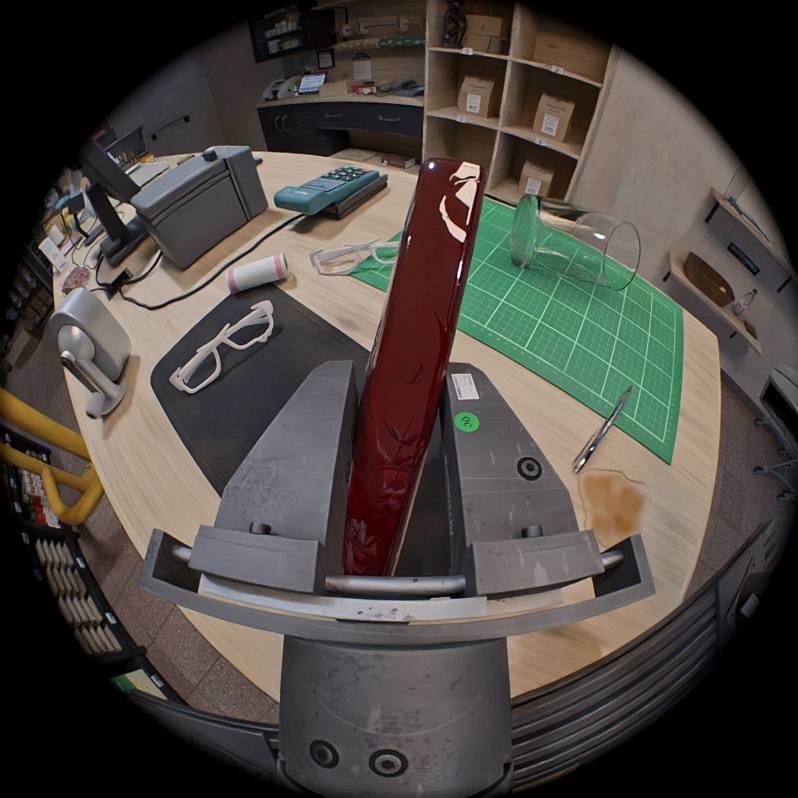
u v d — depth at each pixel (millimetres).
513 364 300
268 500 76
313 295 342
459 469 85
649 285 366
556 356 301
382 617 57
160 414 276
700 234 931
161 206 276
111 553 943
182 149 1966
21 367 1489
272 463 84
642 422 267
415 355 106
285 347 304
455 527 85
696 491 231
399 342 107
